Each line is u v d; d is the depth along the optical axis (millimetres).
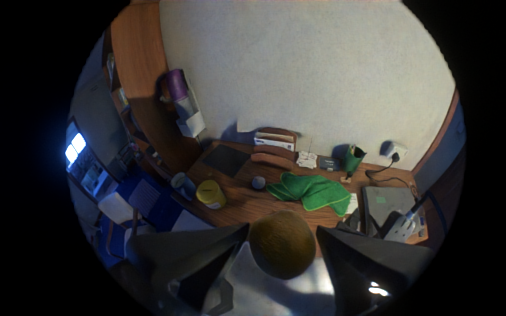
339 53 241
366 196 312
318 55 273
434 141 169
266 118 511
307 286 166
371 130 363
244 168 515
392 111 268
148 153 859
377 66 205
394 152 309
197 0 154
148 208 1017
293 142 477
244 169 511
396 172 372
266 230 63
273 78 380
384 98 259
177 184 395
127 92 240
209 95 509
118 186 1219
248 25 252
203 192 339
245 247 283
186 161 713
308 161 488
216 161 554
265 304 131
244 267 232
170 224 924
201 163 556
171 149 581
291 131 516
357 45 194
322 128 452
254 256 57
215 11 209
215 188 350
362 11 95
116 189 1147
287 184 429
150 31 183
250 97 462
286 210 78
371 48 175
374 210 262
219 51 342
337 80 306
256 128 567
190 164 752
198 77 449
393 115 274
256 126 559
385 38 120
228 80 430
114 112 1033
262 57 333
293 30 237
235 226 64
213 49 338
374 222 157
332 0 112
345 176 428
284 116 476
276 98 432
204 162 555
